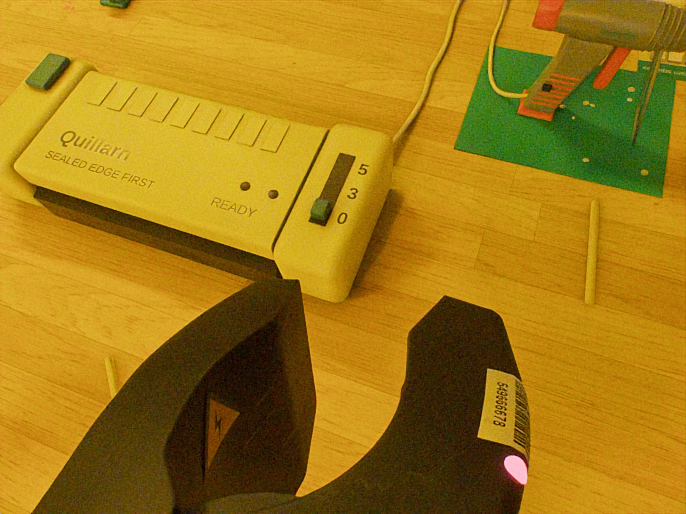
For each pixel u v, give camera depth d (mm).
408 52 534
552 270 407
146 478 81
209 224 367
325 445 357
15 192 441
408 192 452
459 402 92
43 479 361
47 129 423
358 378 378
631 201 431
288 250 349
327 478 347
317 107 508
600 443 345
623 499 329
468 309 127
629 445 343
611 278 400
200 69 546
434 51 532
